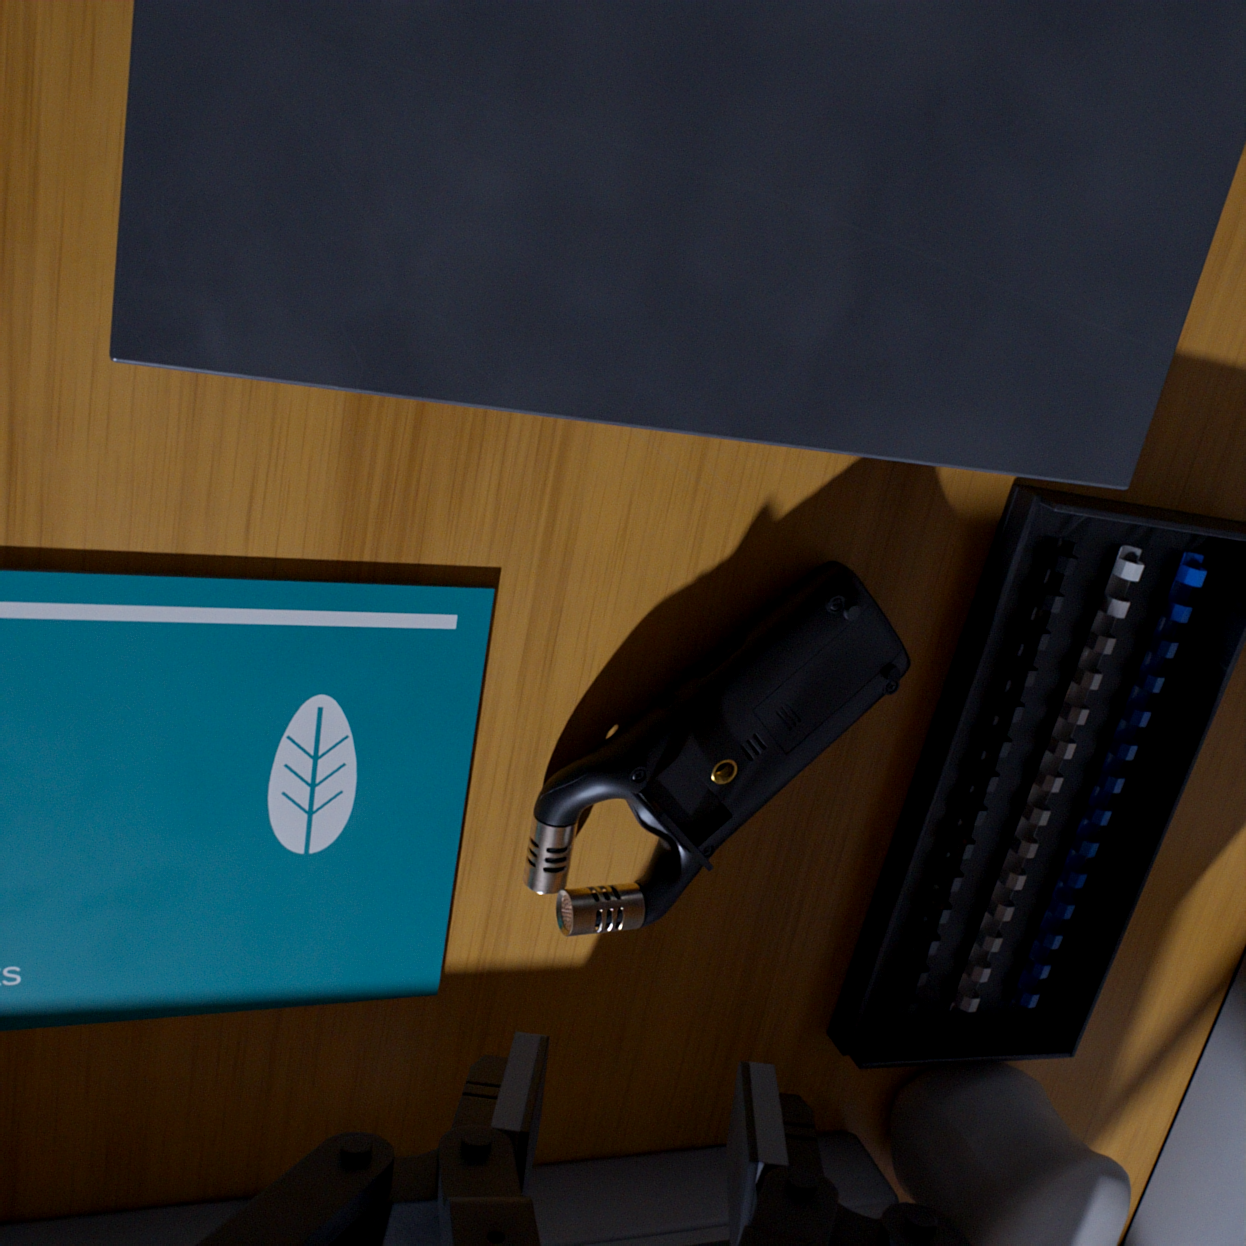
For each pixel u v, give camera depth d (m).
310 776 0.401
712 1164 0.514
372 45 0.293
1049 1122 0.524
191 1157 0.443
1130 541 0.477
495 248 0.319
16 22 0.305
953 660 0.473
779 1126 0.231
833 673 0.430
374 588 0.385
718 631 0.435
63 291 0.329
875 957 0.500
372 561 0.384
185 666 0.374
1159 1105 0.623
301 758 0.398
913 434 0.381
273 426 0.360
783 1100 0.247
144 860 0.393
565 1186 0.488
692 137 0.325
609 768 0.415
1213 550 0.492
